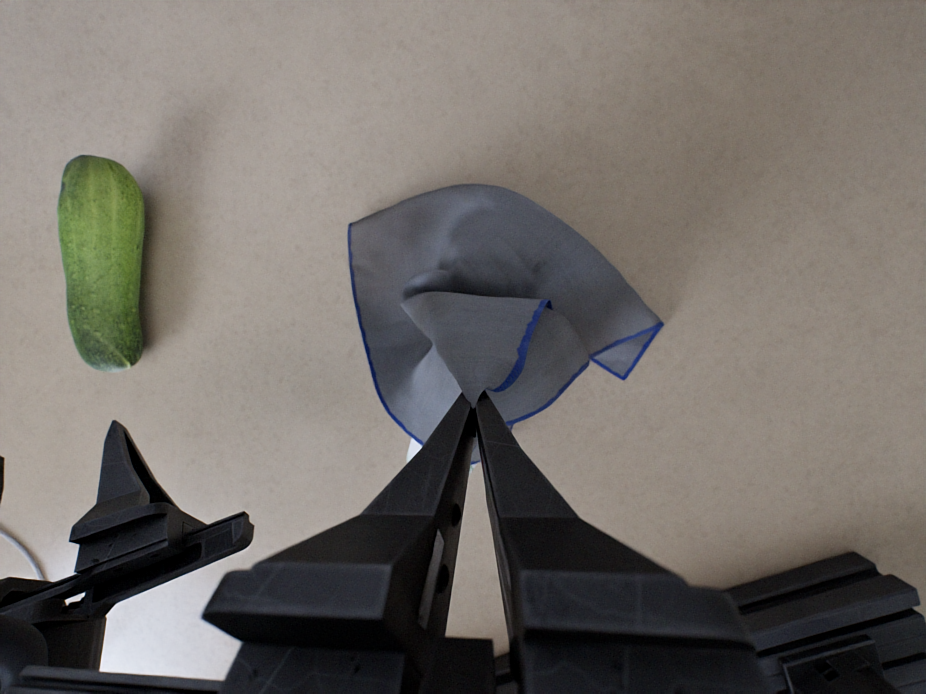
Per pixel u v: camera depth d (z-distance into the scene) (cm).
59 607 11.8
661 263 25.7
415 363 26.1
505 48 24.5
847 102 24.0
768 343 26.1
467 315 15.6
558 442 27.6
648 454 27.4
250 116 25.7
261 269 27.0
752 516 27.6
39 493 29.9
